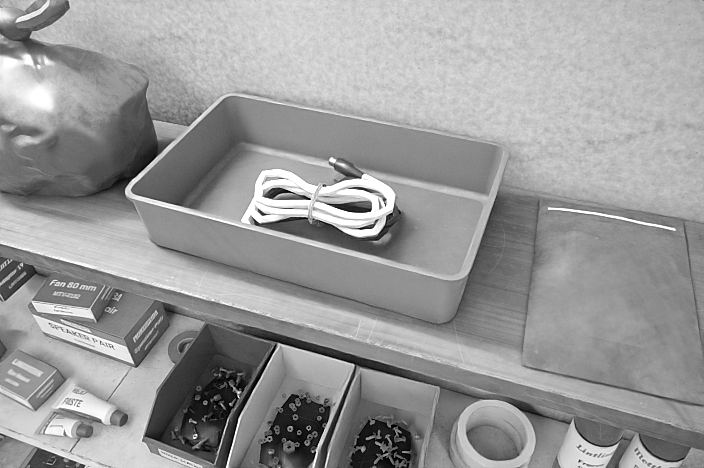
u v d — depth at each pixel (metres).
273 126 0.606
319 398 0.817
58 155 0.524
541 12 0.466
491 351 0.439
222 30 0.575
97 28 0.625
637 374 0.415
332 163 0.552
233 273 0.503
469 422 0.762
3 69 0.511
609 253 0.490
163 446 0.740
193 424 0.790
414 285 0.432
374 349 0.449
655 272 0.483
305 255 0.455
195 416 0.798
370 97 0.569
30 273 0.901
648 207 0.546
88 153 0.528
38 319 0.889
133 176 0.598
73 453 0.778
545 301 0.464
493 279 0.491
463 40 0.502
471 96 0.533
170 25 0.592
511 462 0.705
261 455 0.760
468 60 0.512
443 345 0.444
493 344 0.443
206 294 0.486
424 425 0.790
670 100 0.477
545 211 0.546
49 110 0.505
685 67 0.457
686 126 0.486
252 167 0.607
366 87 0.563
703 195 0.520
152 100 0.666
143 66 0.638
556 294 0.467
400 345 0.445
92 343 0.872
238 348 0.848
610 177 0.539
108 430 0.801
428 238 0.525
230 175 0.598
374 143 0.573
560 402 0.417
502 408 0.758
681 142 0.496
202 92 0.634
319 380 0.830
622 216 0.535
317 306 0.474
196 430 0.776
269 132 0.612
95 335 0.851
